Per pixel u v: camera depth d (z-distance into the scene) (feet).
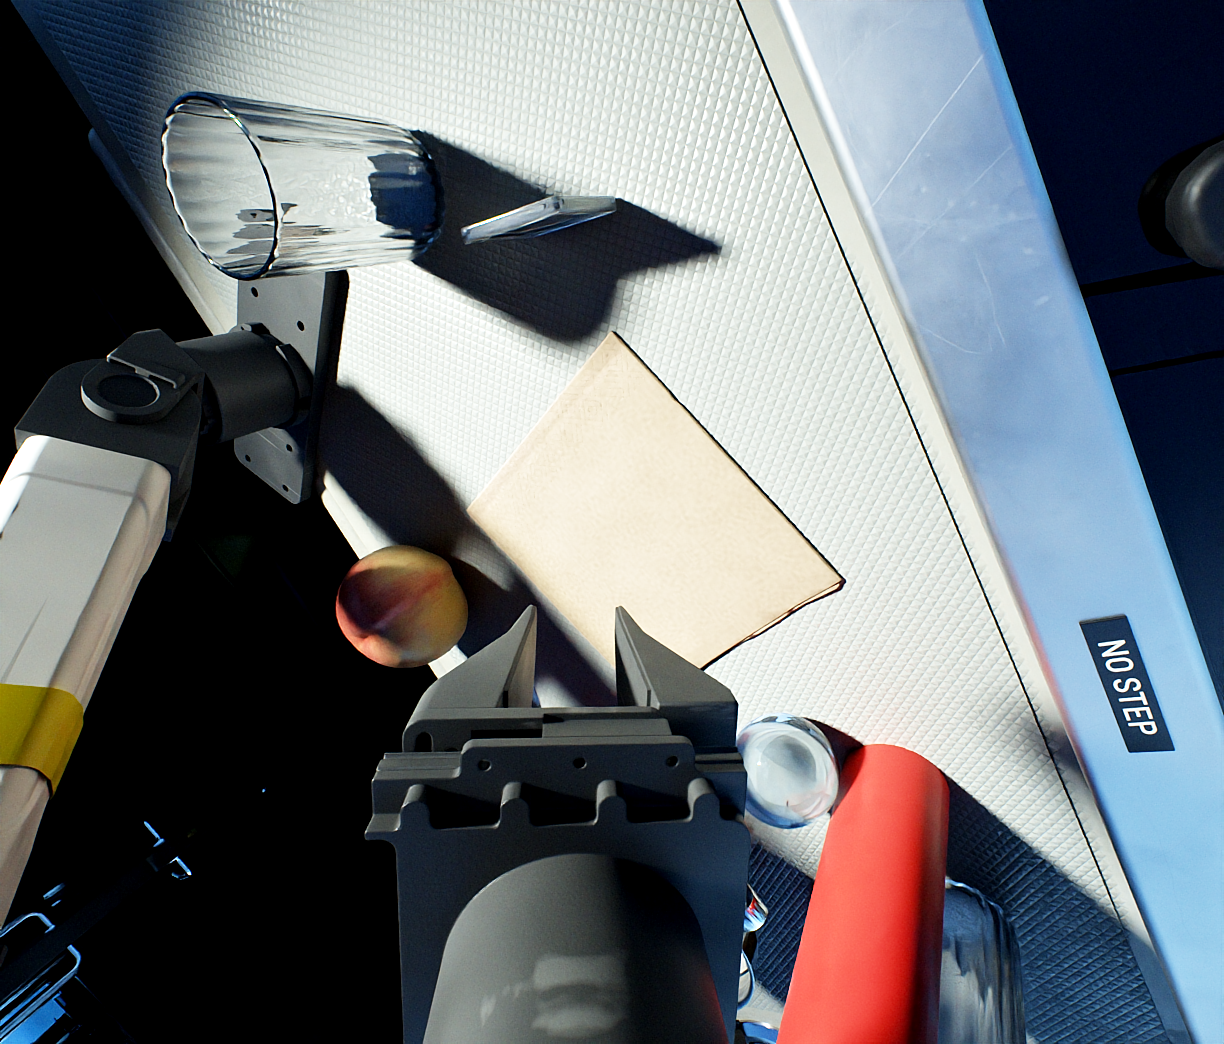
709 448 0.995
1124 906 1.033
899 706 1.056
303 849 11.949
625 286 0.951
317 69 1.027
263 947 11.158
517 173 0.950
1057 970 1.150
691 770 0.441
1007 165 0.585
